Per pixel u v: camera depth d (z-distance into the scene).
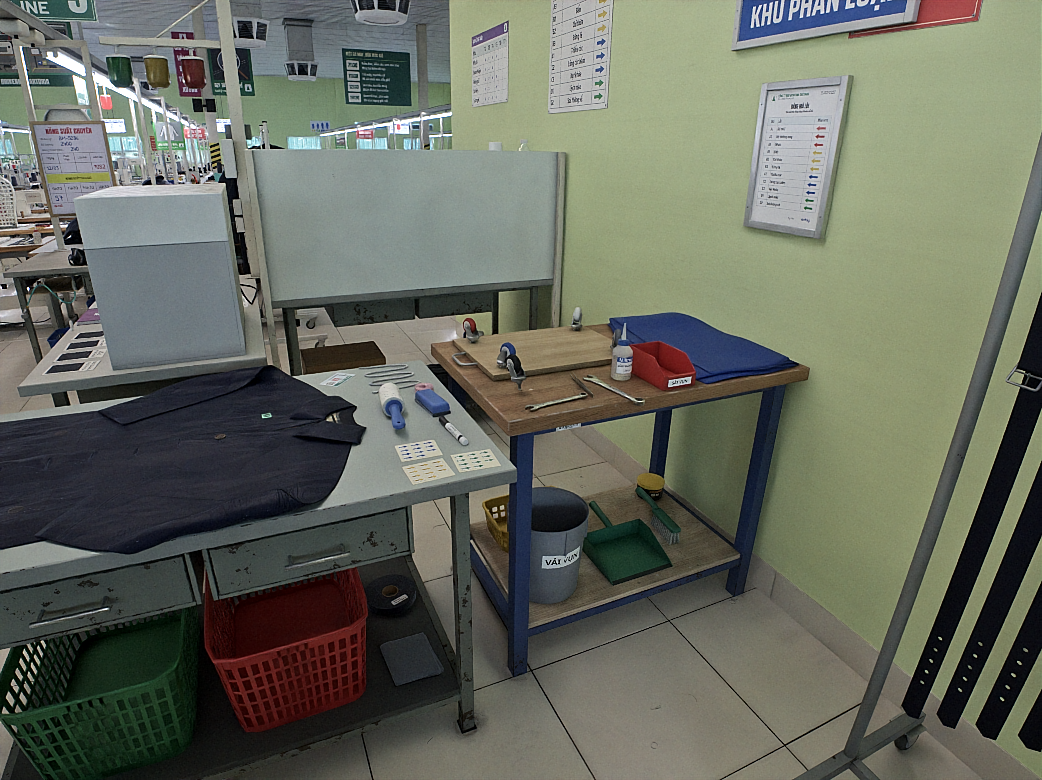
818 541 1.792
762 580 2.029
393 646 1.570
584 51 2.570
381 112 30.088
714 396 1.572
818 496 1.771
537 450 3.002
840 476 1.689
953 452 1.025
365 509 1.117
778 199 1.735
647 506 2.218
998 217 1.219
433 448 1.305
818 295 1.673
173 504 1.065
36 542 0.958
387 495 1.128
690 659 1.764
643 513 2.174
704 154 2.005
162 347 1.756
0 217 5.244
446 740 1.503
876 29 1.391
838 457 1.687
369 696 1.439
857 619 1.694
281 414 1.446
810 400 1.751
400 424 1.343
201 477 1.162
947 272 1.336
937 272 1.357
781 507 1.914
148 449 1.256
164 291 1.706
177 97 26.227
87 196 1.585
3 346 4.412
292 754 1.322
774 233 1.784
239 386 1.593
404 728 1.532
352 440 1.313
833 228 1.596
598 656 1.773
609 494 2.292
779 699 1.627
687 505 2.363
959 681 1.091
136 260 1.648
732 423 2.072
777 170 1.722
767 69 1.711
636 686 1.671
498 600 1.766
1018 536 0.968
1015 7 1.121
